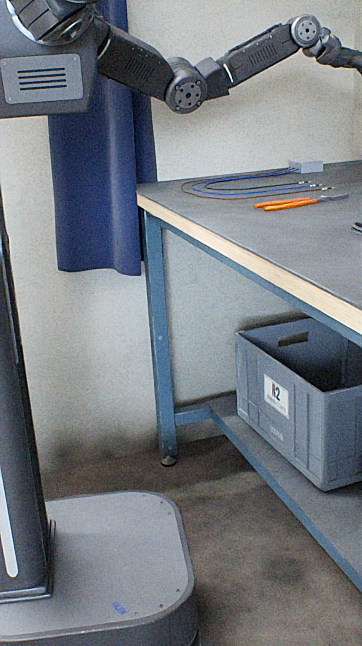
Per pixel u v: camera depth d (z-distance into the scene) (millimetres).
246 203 1656
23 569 1330
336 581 1711
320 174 2003
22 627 1274
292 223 1427
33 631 1264
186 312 2259
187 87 1499
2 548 1310
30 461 1321
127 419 2302
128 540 1499
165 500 1633
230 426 2105
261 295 2325
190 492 2113
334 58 1573
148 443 2352
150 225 2008
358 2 2115
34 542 1328
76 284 2120
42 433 2223
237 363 2094
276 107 2156
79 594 1350
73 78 1066
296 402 1802
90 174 1994
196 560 1818
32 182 1994
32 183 1995
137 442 2338
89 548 1481
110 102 1881
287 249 1235
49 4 867
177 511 1589
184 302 2246
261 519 1966
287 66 2129
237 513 2000
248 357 2025
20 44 1029
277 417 1918
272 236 1332
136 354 2246
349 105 2229
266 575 1748
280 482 1809
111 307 2175
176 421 2219
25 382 1380
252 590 1701
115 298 2171
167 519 1562
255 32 2069
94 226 2042
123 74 1434
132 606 1311
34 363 2149
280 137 2188
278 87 2140
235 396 2292
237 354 2084
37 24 922
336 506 1696
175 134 2083
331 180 1896
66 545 1494
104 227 2048
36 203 2014
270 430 1973
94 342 2190
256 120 2148
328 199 1632
